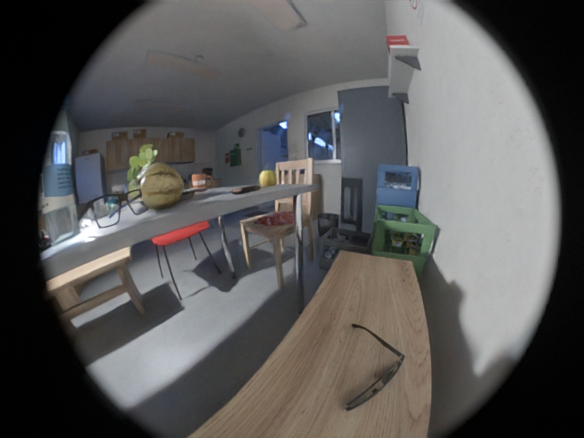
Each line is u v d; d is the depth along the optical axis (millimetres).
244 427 67
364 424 67
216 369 387
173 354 379
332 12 563
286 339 252
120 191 1610
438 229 520
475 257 225
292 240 1827
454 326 218
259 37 907
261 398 124
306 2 458
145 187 157
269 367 186
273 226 975
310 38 982
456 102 248
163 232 150
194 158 3333
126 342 280
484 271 173
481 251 202
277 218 1081
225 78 1597
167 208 213
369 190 1468
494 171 154
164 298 732
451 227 398
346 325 277
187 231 900
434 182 589
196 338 521
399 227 582
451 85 234
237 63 1313
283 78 1873
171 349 400
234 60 1234
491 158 157
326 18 654
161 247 1523
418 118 718
